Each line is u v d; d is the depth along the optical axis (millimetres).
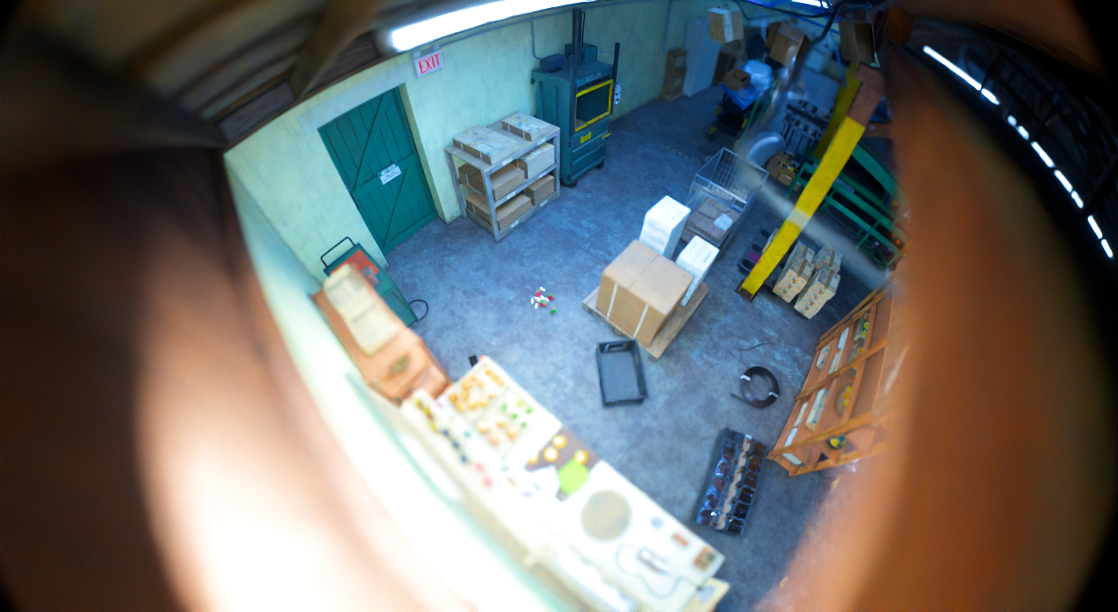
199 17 395
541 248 4374
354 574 474
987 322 171
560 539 1685
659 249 3426
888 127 1630
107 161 367
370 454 980
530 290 4037
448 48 2945
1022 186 190
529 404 2438
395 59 2633
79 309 205
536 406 2438
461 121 3727
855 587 166
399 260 4349
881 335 2139
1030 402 85
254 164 2230
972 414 150
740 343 3593
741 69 4700
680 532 1924
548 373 3494
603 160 5149
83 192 260
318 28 1038
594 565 1598
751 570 2334
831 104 7748
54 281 159
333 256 3503
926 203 406
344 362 1762
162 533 183
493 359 3589
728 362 3480
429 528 870
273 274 1512
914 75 670
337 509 629
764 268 3451
